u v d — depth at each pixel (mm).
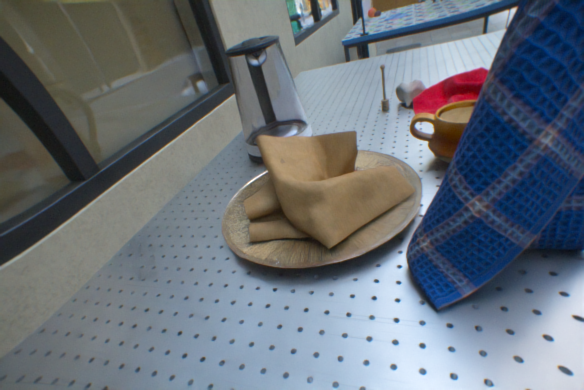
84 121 867
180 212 647
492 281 343
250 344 356
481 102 260
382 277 384
